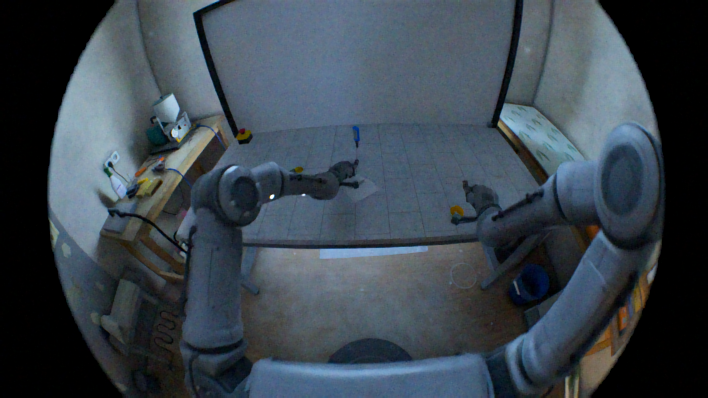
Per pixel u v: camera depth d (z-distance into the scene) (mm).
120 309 698
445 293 1255
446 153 975
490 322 1076
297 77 991
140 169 1039
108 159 810
